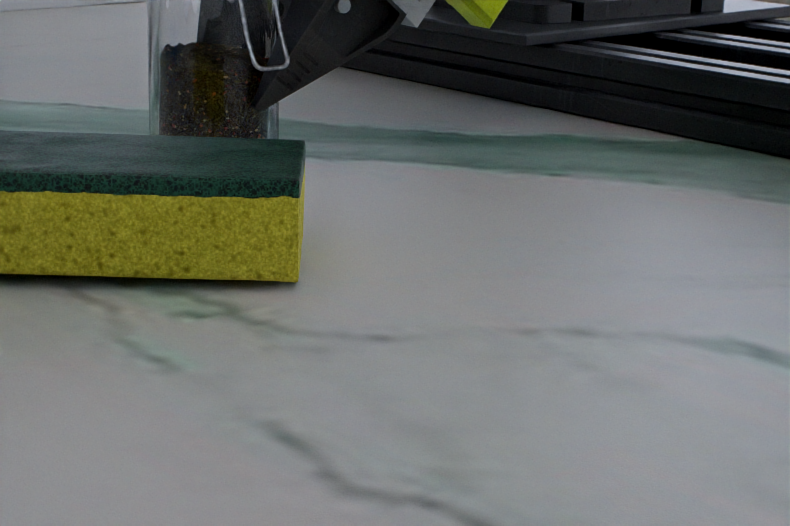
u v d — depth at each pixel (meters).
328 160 0.621
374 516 0.309
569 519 0.309
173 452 0.337
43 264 0.445
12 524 0.302
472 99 0.760
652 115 0.689
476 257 0.490
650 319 0.433
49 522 0.303
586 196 0.572
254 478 0.325
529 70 0.747
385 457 0.337
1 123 0.677
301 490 0.320
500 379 0.385
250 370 0.387
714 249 0.505
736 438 0.352
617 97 0.704
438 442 0.346
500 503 0.316
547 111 0.734
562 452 0.342
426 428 0.353
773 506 0.318
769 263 0.491
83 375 0.381
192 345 0.404
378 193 0.569
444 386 0.379
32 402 0.363
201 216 0.443
